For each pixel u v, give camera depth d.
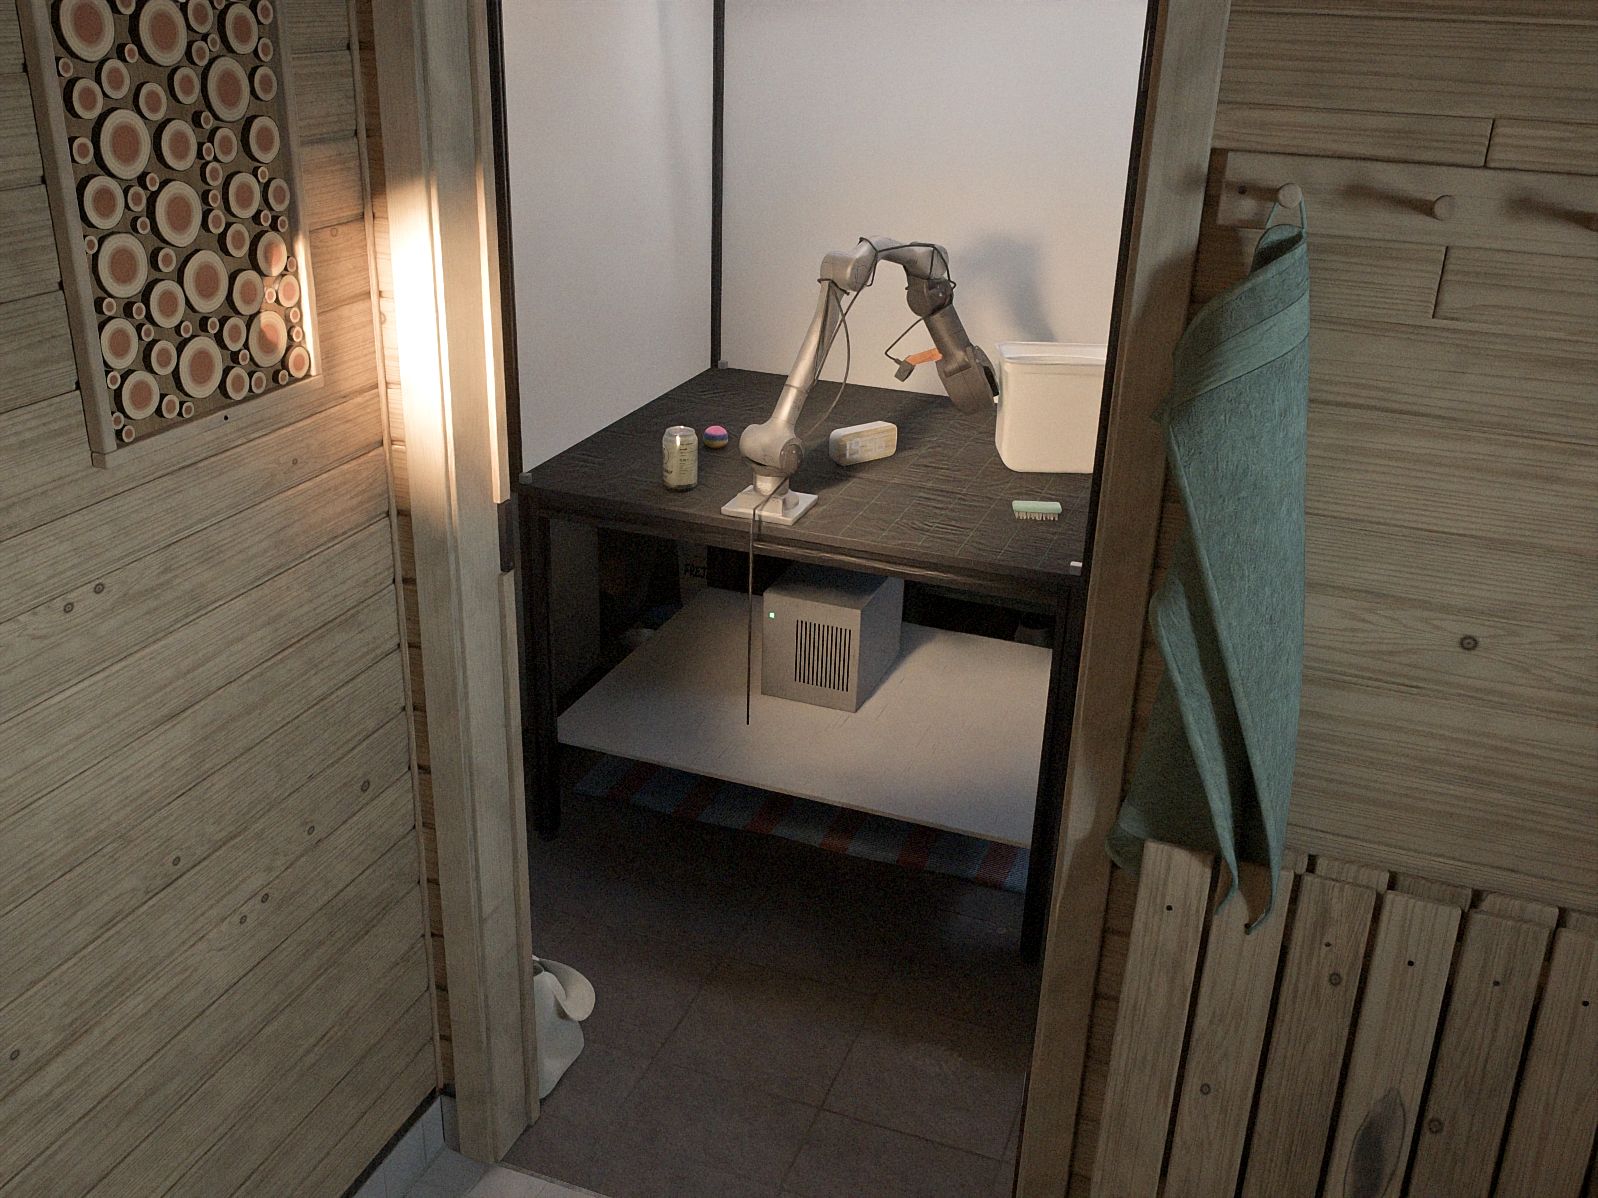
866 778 2.942
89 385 1.379
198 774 1.633
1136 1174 1.684
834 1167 2.302
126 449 1.427
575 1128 2.362
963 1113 2.419
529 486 2.789
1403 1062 1.554
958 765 3.001
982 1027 2.616
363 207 1.740
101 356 1.379
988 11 3.106
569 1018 2.502
